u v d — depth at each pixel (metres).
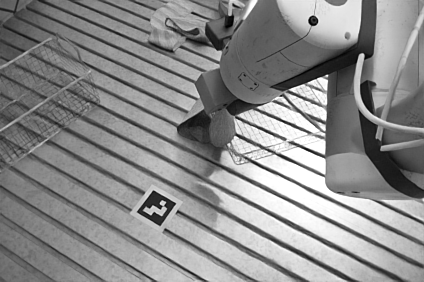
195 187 0.701
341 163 0.376
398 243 0.653
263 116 0.794
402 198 0.391
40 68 0.786
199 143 0.754
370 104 0.355
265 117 0.793
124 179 0.706
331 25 0.339
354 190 0.371
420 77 0.374
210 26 0.562
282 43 0.366
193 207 0.679
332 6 0.342
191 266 0.623
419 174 0.332
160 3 0.986
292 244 0.647
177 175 0.713
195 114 0.709
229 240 0.659
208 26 0.564
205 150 0.745
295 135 0.770
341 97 0.391
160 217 0.667
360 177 0.358
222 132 0.677
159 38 0.900
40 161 0.737
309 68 0.394
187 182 0.706
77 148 0.741
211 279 0.613
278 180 0.713
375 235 0.660
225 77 0.500
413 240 0.666
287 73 0.409
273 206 0.684
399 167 0.340
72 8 0.967
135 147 0.745
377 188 0.355
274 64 0.400
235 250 0.639
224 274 0.618
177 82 0.840
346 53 0.355
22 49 0.885
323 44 0.343
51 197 0.683
